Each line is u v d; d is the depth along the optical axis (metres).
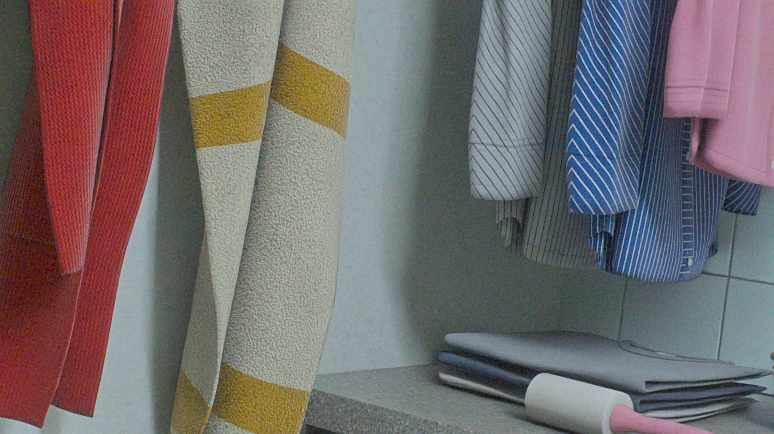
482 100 1.521
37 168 1.195
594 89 1.444
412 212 1.737
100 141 1.181
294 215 1.362
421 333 1.785
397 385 1.601
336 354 1.654
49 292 1.209
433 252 1.783
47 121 1.138
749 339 1.879
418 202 1.744
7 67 1.235
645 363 1.653
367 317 1.692
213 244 1.314
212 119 1.329
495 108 1.522
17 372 1.214
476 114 1.524
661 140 1.535
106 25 1.156
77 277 1.197
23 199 1.202
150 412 1.427
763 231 1.871
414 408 1.475
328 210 1.384
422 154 1.738
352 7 1.389
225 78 1.334
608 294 2.007
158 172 1.393
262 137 1.369
